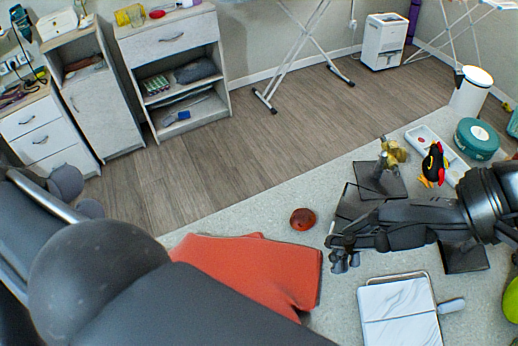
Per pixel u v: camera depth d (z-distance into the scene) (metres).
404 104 2.179
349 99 2.263
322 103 2.249
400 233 0.209
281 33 2.309
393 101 2.213
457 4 2.178
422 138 0.658
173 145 2.065
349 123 2.068
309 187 0.596
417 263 0.458
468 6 2.075
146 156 2.015
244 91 2.442
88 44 1.668
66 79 1.559
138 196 1.777
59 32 1.376
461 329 0.364
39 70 1.495
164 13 1.535
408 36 2.828
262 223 0.549
